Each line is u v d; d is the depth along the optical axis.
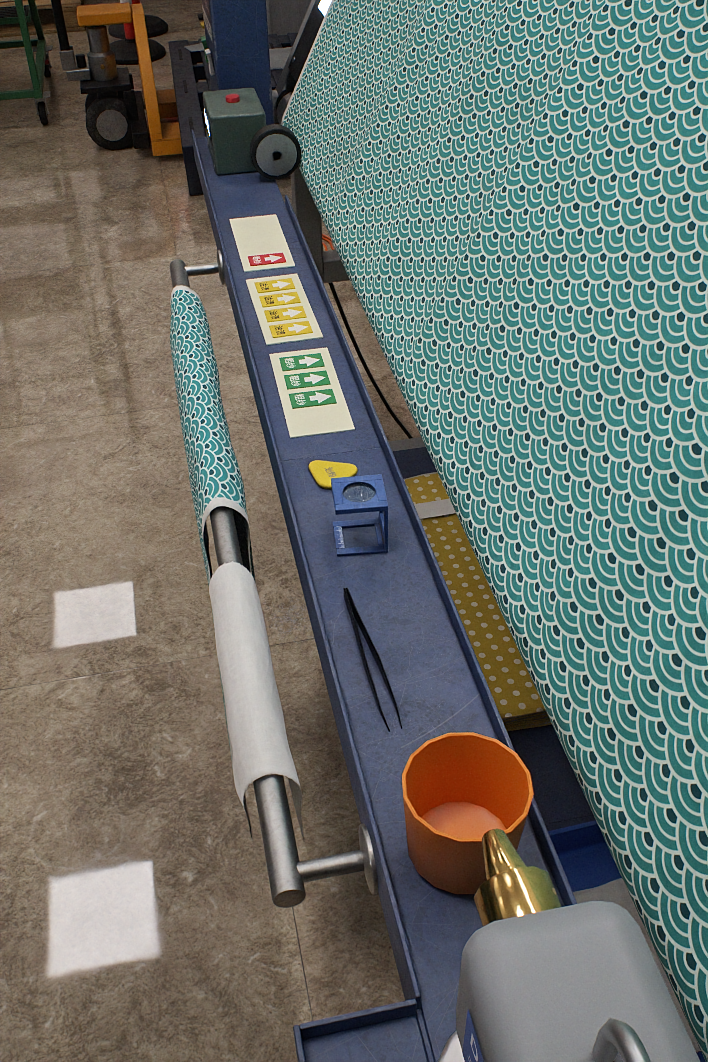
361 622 0.683
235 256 1.130
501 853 0.328
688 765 0.502
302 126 1.299
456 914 0.532
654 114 0.646
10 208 3.239
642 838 0.520
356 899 1.404
